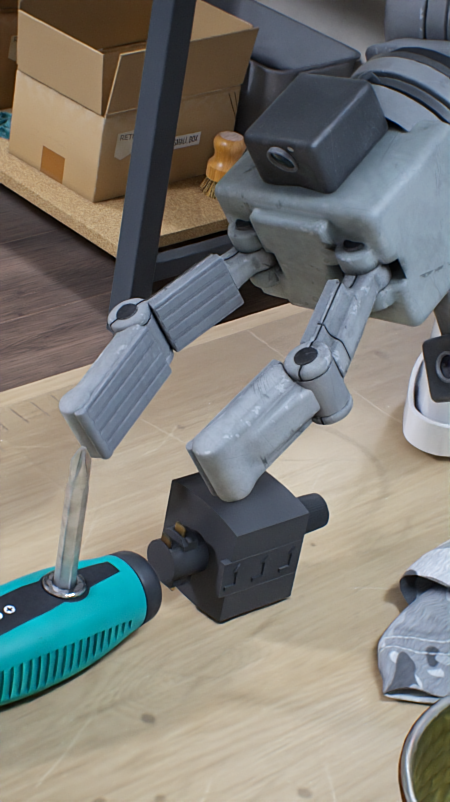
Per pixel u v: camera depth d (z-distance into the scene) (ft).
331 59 9.498
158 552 2.018
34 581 1.903
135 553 1.979
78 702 1.903
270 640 2.038
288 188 2.054
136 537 2.164
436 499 2.332
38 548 2.117
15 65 9.405
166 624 2.034
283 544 2.040
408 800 1.382
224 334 2.612
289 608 2.093
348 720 1.944
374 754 1.904
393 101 2.063
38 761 1.820
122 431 2.043
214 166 8.912
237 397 1.912
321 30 9.877
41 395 2.399
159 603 1.971
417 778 1.465
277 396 1.900
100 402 2.009
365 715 1.955
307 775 1.862
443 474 2.385
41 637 1.845
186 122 8.915
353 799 1.842
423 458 2.411
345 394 1.935
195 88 8.828
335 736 1.919
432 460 2.410
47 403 2.385
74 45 8.448
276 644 2.034
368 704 1.971
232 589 2.024
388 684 1.977
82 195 8.756
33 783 1.793
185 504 2.042
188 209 8.821
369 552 2.211
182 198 8.915
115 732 1.873
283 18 9.667
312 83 2.057
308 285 2.103
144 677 1.953
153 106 7.944
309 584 2.138
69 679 1.931
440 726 1.482
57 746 1.842
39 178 8.862
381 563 2.195
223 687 1.958
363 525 2.258
